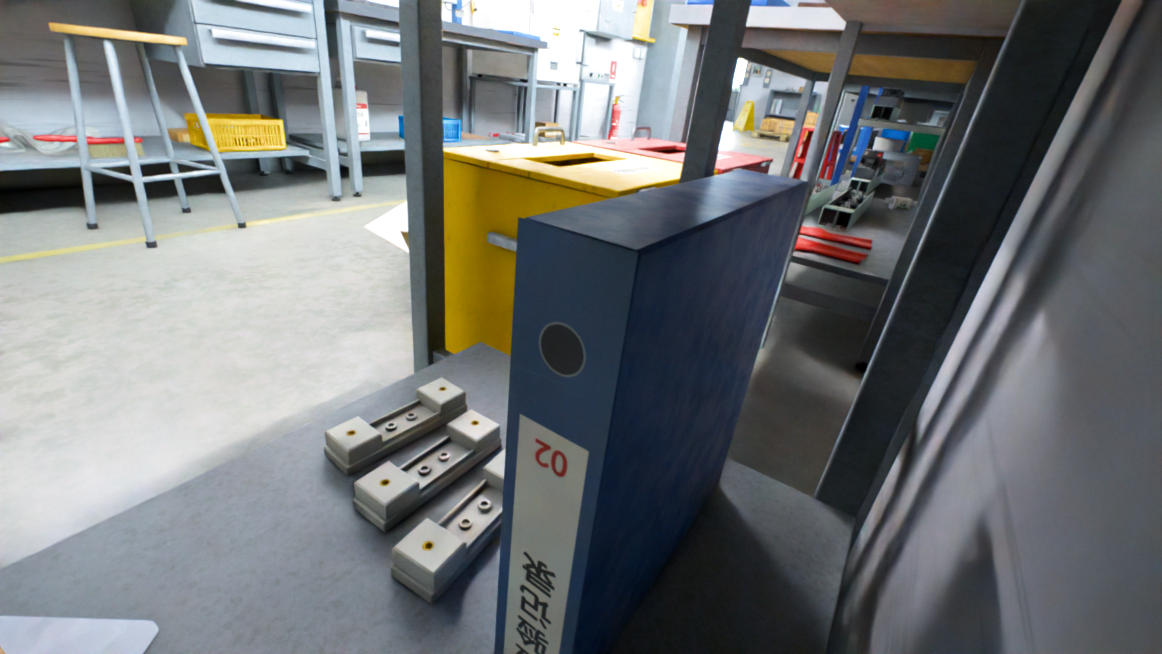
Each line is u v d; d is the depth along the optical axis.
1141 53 0.329
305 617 0.355
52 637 0.326
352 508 0.445
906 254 1.165
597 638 0.310
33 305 1.174
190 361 1.035
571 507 0.235
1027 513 0.235
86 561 0.376
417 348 0.846
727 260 0.268
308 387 0.996
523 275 0.208
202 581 0.371
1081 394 0.228
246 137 2.070
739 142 7.853
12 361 0.975
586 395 0.208
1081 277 0.281
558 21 3.247
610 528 0.255
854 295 1.833
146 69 1.634
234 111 2.446
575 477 0.227
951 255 0.390
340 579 0.384
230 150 2.044
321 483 0.467
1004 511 0.260
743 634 0.377
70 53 1.455
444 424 0.562
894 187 3.028
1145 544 0.152
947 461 0.405
